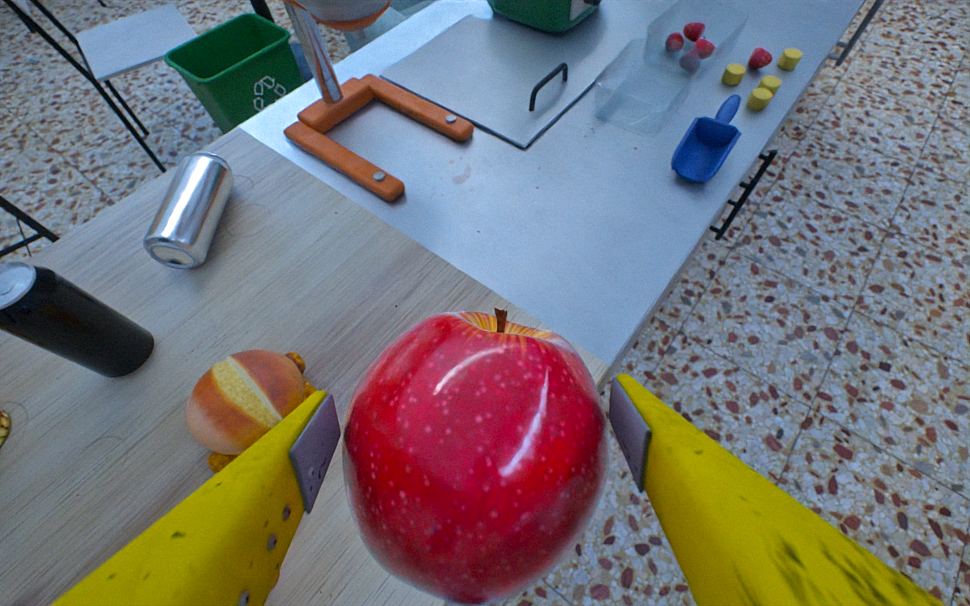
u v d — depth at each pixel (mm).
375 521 96
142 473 449
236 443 394
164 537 66
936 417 1335
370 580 395
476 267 568
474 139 695
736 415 1357
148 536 66
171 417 479
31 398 495
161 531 67
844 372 1416
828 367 1426
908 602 51
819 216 1748
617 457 1305
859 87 2152
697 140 666
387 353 112
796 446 1304
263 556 75
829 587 54
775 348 1466
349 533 415
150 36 1725
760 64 748
